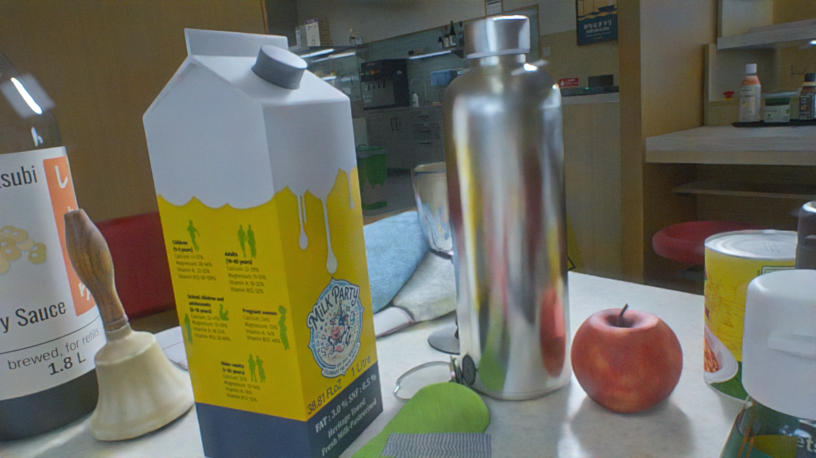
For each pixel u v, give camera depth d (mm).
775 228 2198
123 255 1001
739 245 415
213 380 378
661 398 395
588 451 366
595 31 5739
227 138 328
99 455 412
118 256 996
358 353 404
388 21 7977
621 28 2082
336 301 379
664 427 383
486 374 436
